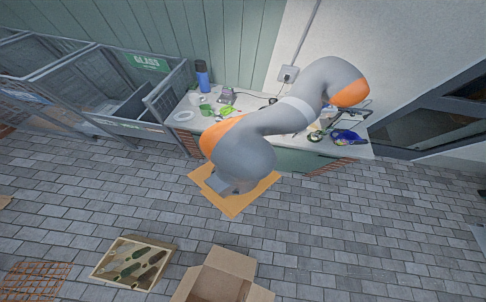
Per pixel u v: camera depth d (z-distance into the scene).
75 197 1.329
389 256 1.334
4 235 1.139
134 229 1.246
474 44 0.731
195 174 0.742
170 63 1.113
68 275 1.057
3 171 1.384
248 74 1.098
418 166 1.931
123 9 0.825
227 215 1.367
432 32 0.713
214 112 1.038
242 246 1.259
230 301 1.067
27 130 1.635
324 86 0.447
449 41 0.735
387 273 1.262
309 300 1.119
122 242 1.146
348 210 1.522
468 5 0.616
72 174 1.433
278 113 0.402
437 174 1.893
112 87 1.473
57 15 0.913
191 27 0.858
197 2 0.747
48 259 1.092
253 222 1.368
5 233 1.146
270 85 1.150
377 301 1.156
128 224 1.260
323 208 1.507
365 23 0.719
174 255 1.180
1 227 1.163
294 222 1.406
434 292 1.225
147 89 1.276
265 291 0.920
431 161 1.864
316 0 0.671
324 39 0.808
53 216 1.237
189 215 1.346
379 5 0.655
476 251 1.435
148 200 1.376
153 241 1.166
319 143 0.983
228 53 0.969
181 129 1.040
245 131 0.387
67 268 1.070
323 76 0.432
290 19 0.749
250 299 0.909
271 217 1.409
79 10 0.867
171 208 1.361
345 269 1.247
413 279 1.258
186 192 1.451
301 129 0.440
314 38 0.811
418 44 0.765
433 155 1.735
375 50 0.820
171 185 1.473
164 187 1.455
